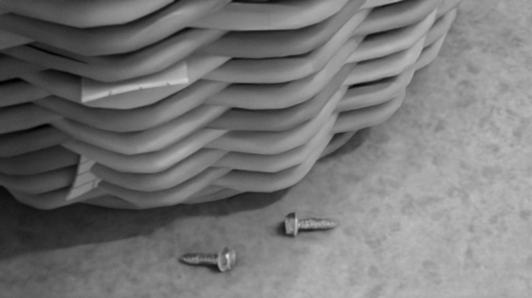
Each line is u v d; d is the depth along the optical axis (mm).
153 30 390
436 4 476
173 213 541
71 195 505
